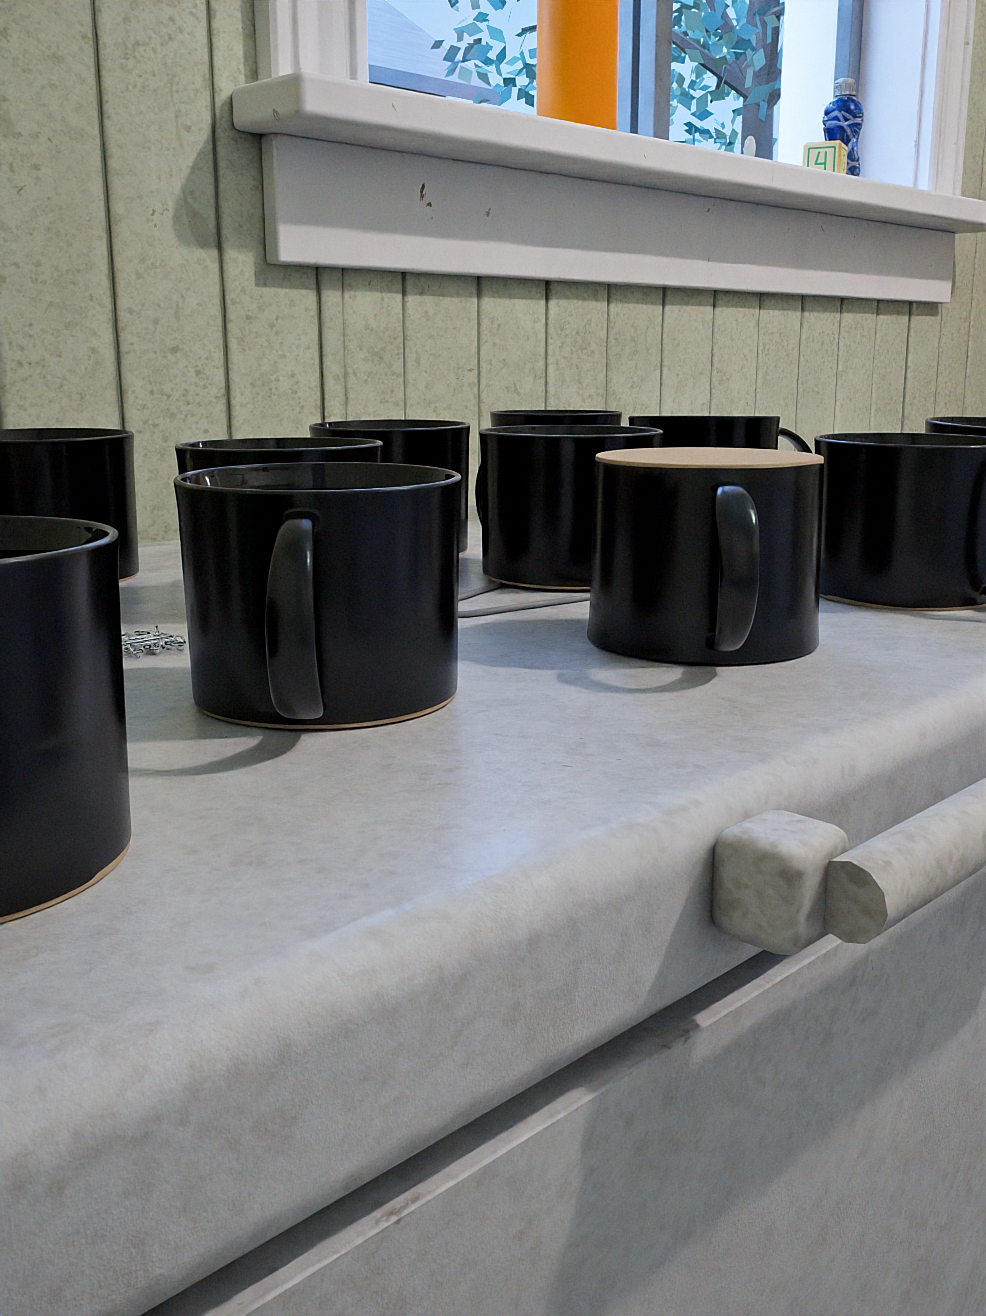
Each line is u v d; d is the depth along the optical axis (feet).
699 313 4.372
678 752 1.216
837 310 5.007
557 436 1.967
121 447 2.097
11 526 1.039
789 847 1.029
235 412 3.113
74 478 2.027
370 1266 0.873
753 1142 1.237
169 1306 0.800
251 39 2.980
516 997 0.918
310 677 1.157
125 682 1.479
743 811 1.115
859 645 1.662
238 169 3.011
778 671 1.526
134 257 2.859
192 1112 0.725
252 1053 0.755
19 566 0.810
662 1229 1.141
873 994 1.377
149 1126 0.705
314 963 0.808
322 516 1.226
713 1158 1.186
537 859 0.966
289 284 3.165
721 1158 1.197
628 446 1.993
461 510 2.392
